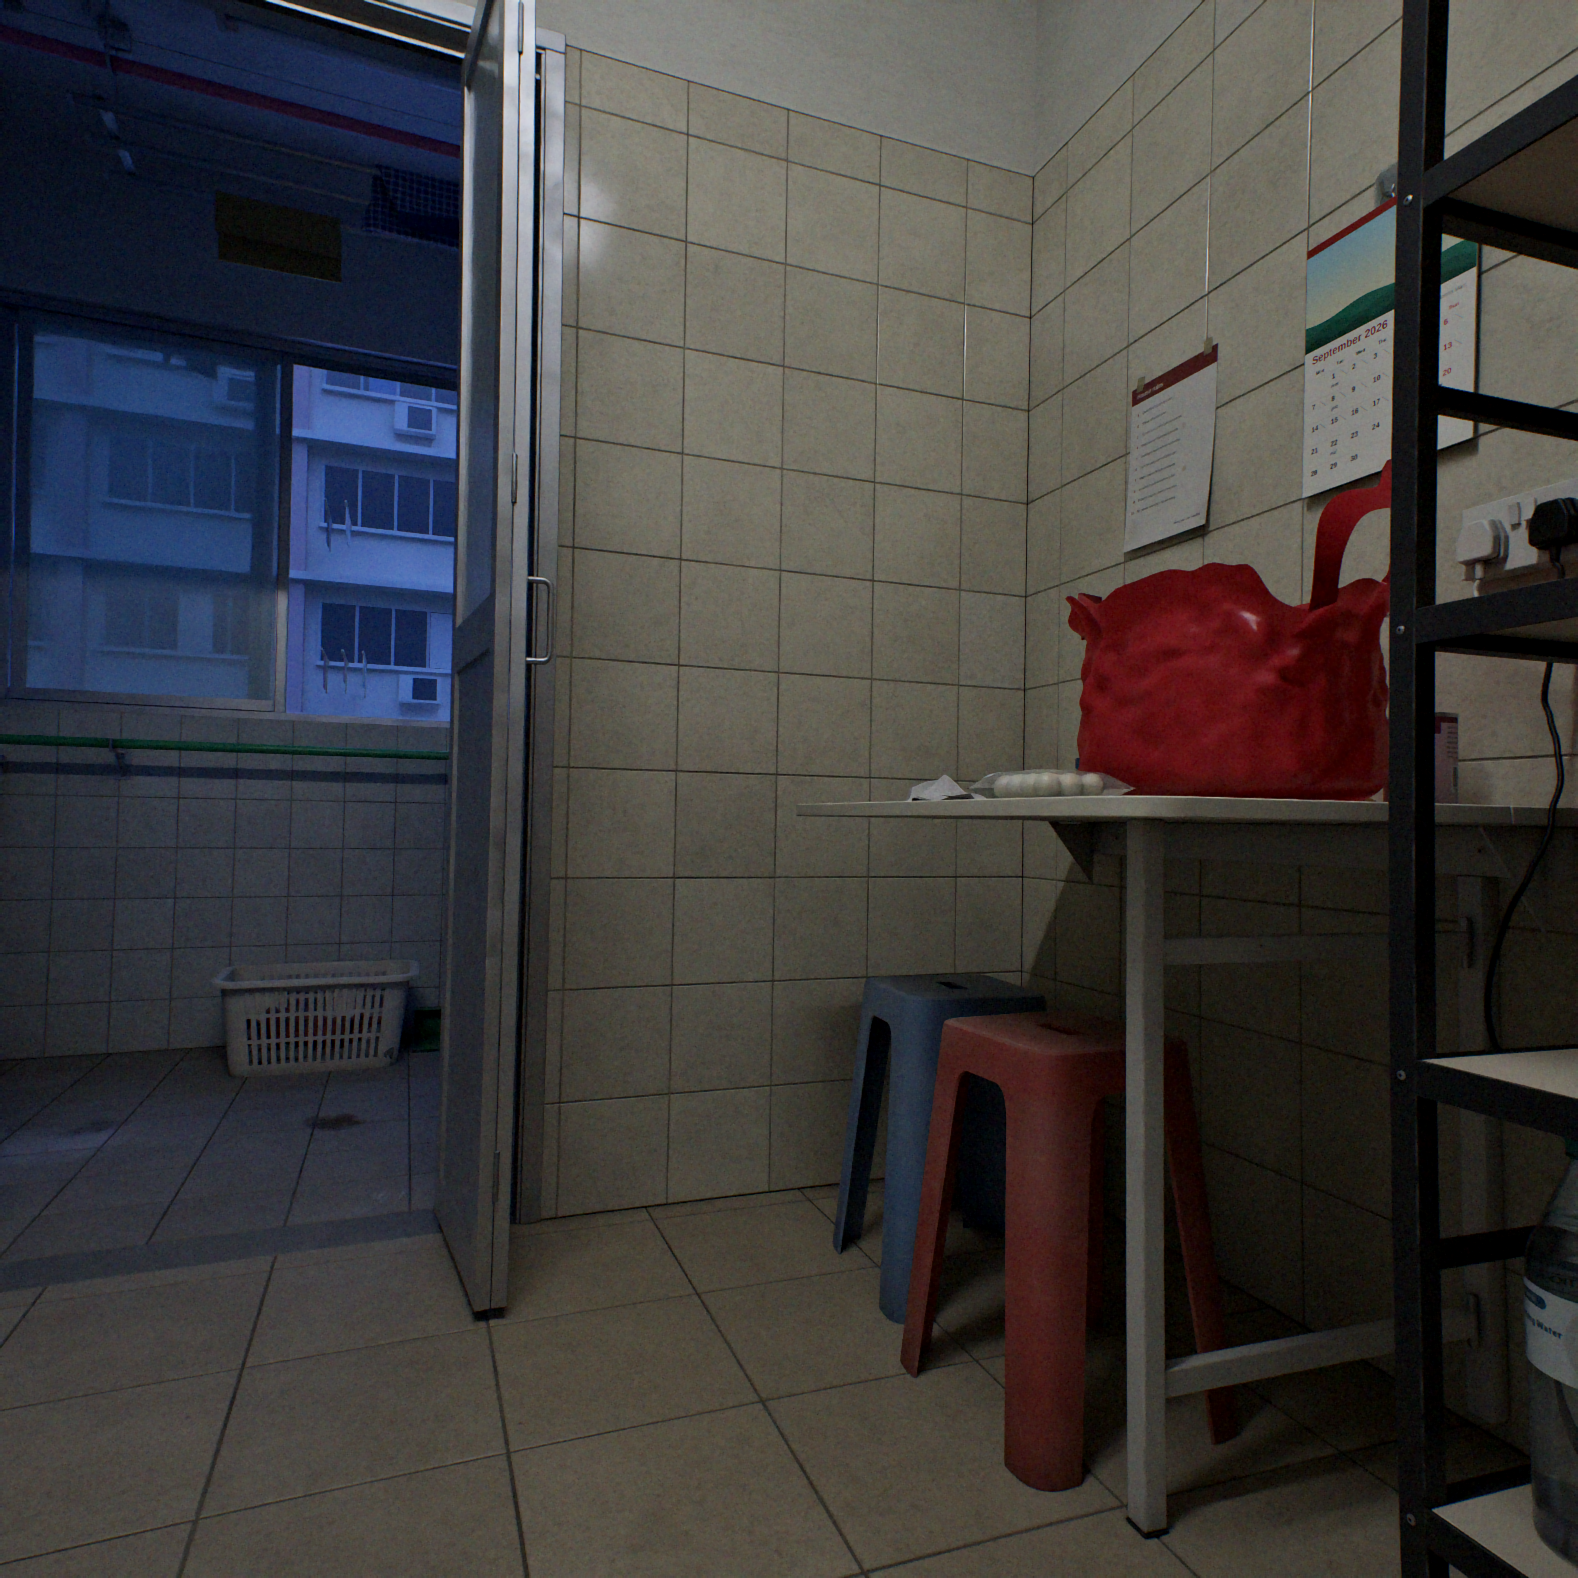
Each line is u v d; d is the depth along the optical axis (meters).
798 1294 1.560
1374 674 1.114
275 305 3.258
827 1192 1.984
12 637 3.040
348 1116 2.441
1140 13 1.928
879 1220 1.851
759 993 1.982
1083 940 1.994
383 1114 2.461
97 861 3.059
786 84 2.041
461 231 1.844
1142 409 1.877
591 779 1.876
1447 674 1.320
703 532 1.961
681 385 1.952
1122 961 1.886
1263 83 1.644
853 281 2.083
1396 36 1.429
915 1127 1.507
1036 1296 1.150
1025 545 2.215
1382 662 1.141
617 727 1.895
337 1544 1.029
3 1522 1.067
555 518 1.853
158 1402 1.270
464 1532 1.044
